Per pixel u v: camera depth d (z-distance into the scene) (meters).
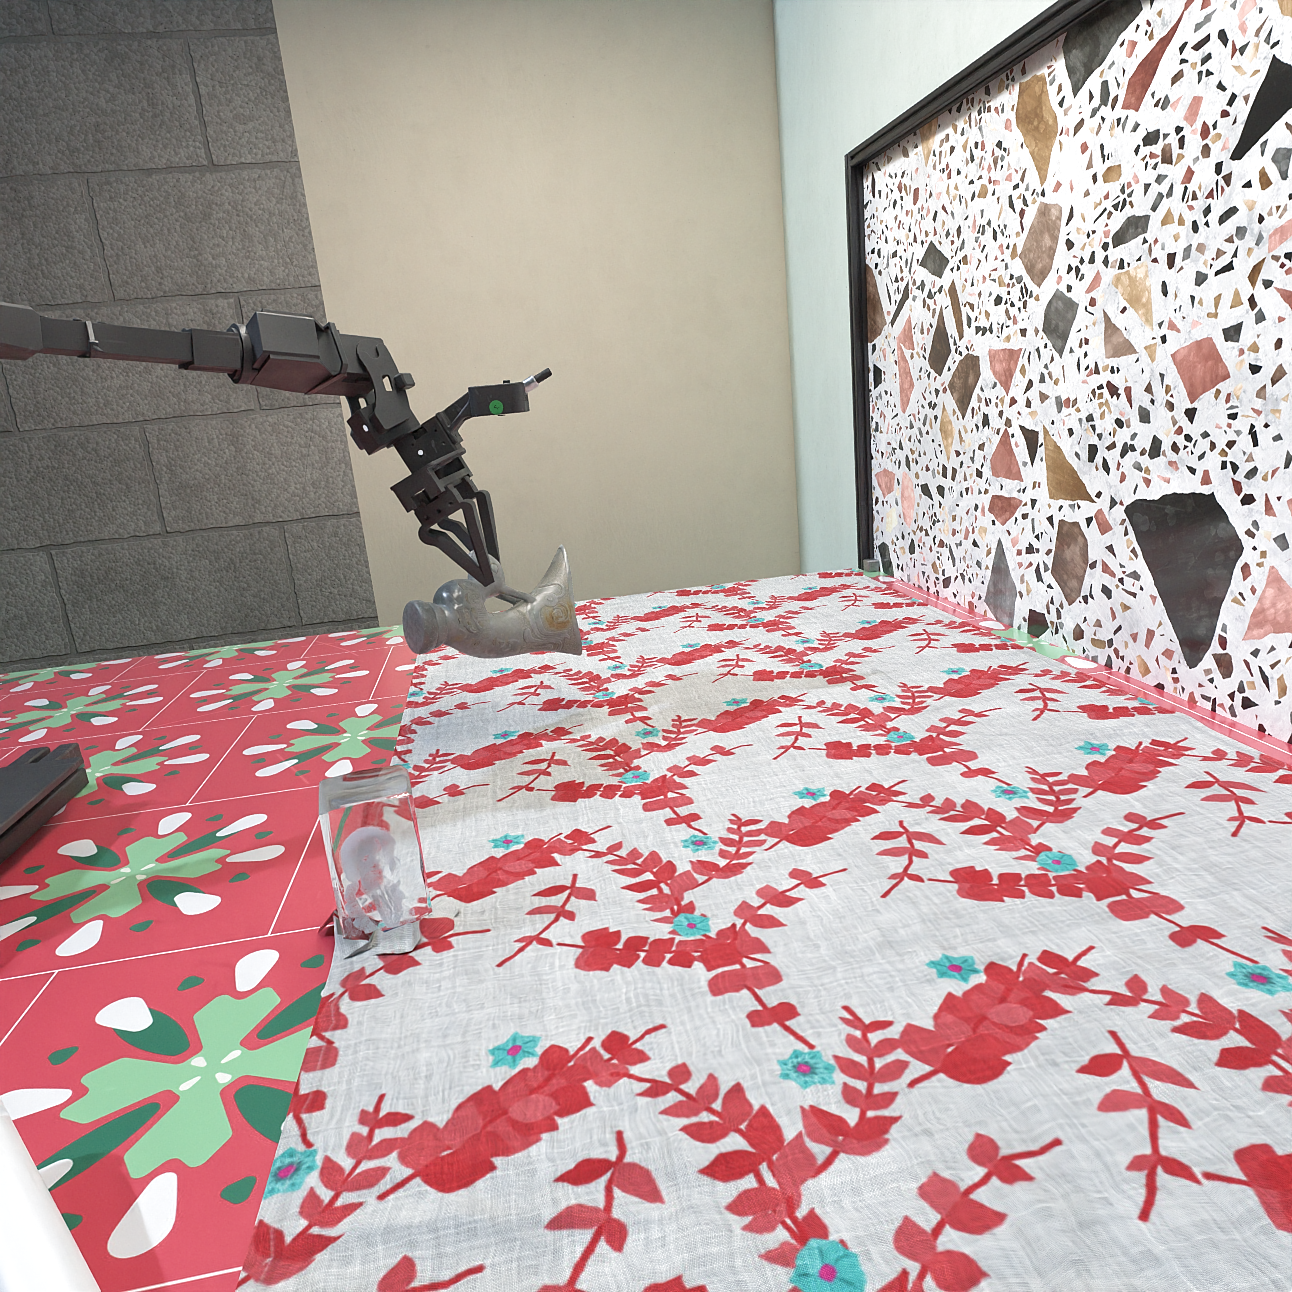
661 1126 0.379
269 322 0.709
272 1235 0.346
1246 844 0.552
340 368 0.747
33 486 1.627
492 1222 0.343
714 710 0.866
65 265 1.556
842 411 1.574
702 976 0.475
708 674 0.977
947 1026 0.422
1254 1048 0.392
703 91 1.664
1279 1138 0.347
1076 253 0.854
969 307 1.053
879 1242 0.320
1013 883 0.533
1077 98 0.825
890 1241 0.320
